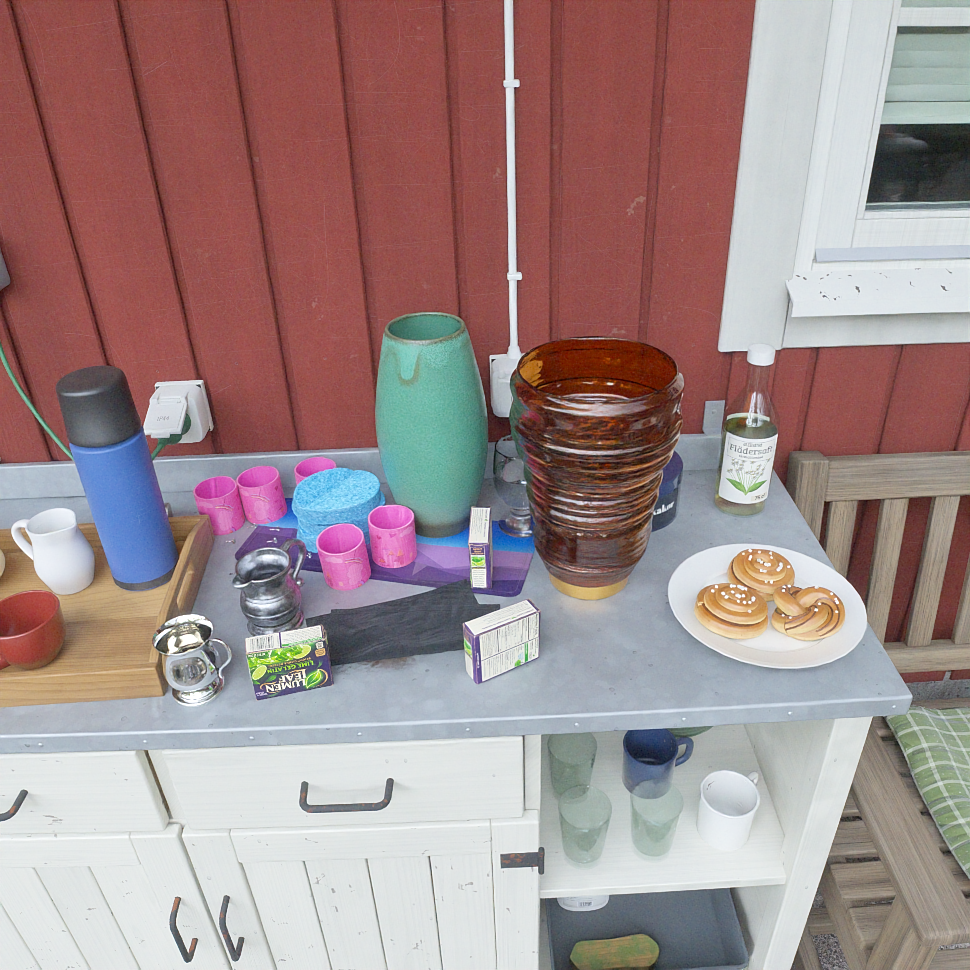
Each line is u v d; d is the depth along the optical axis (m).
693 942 1.431
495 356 1.236
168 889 1.075
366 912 1.122
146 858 1.039
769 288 1.193
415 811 1.006
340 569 1.078
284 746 0.943
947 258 1.188
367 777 0.970
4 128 1.057
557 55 1.045
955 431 1.350
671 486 1.168
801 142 1.088
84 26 0.999
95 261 1.152
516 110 1.068
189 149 1.080
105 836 1.017
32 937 1.140
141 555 1.069
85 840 1.017
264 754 0.945
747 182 1.114
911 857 0.998
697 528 1.196
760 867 1.163
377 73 1.040
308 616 1.059
